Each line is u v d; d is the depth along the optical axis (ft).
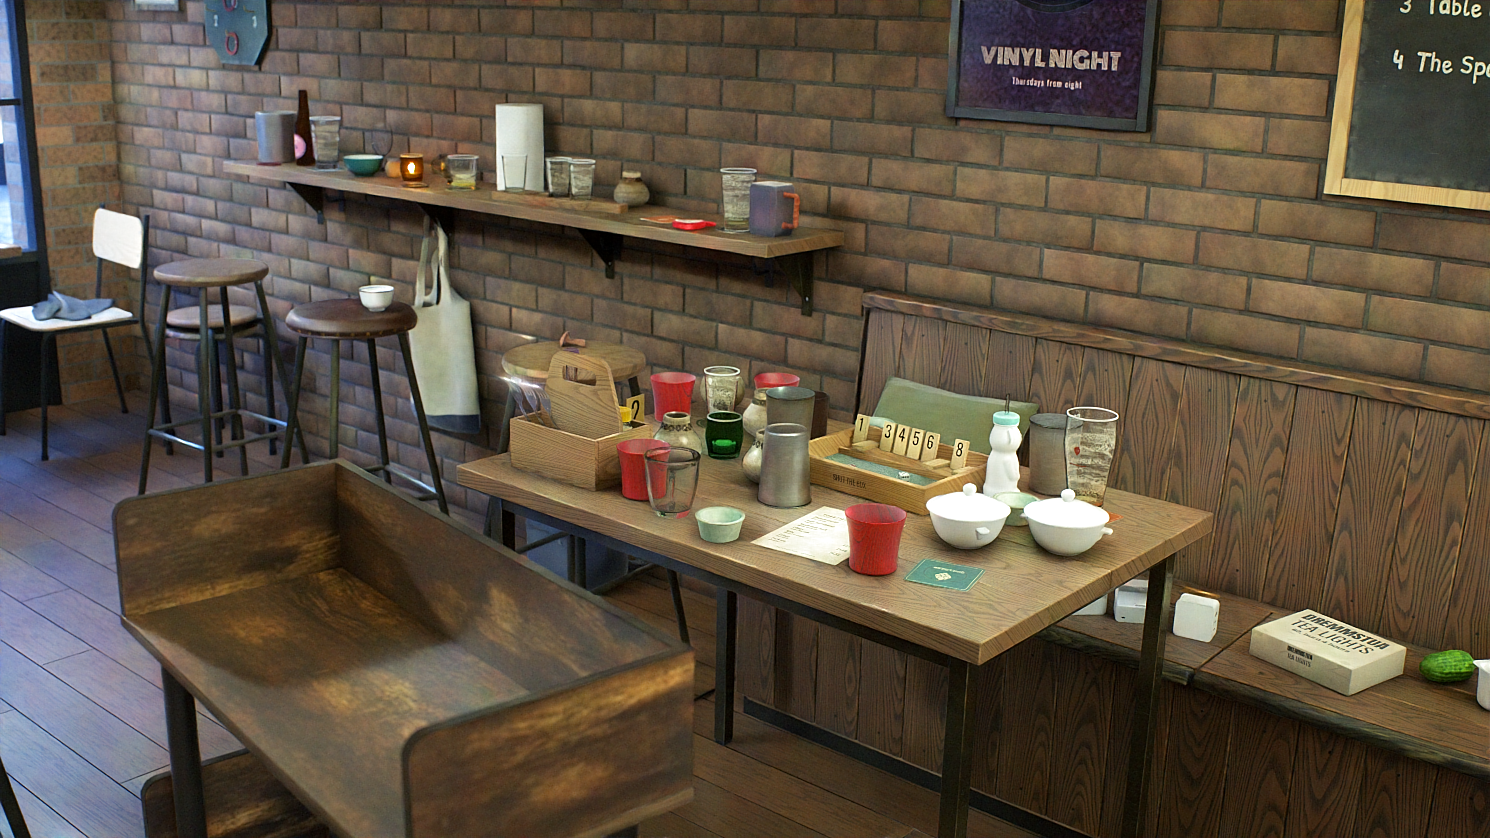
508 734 3.323
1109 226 9.745
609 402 8.000
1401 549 8.631
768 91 11.386
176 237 17.682
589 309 13.170
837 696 10.039
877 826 9.339
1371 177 8.556
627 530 7.430
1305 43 8.686
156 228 17.993
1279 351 9.154
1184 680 8.192
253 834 5.126
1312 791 7.917
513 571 4.196
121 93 17.912
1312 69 8.689
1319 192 8.819
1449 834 7.466
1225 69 9.048
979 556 7.092
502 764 3.330
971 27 10.091
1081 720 8.798
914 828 9.328
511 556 4.212
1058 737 8.928
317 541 5.041
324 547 5.064
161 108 17.384
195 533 4.749
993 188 10.261
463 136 13.845
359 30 14.604
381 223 14.938
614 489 7.936
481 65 13.515
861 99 10.838
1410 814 7.582
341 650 4.470
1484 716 7.717
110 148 18.194
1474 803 7.353
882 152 10.808
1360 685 7.961
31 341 17.970
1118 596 8.890
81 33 17.631
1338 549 8.871
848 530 6.846
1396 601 8.673
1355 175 8.614
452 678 4.307
